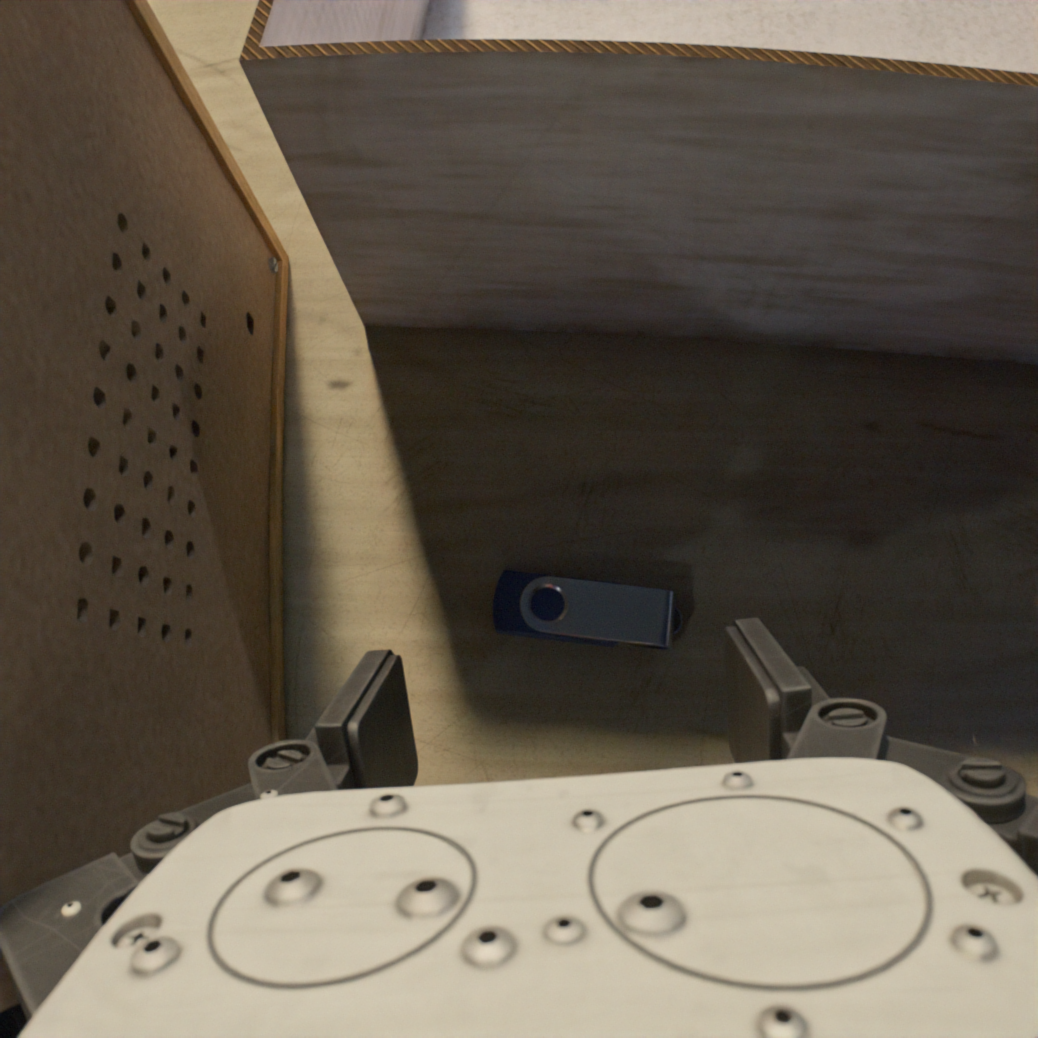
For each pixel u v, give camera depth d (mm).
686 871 67
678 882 66
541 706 226
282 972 59
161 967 61
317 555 244
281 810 91
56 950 85
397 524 245
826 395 249
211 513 196
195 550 184
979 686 219
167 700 161
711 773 90
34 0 125
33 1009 76
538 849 74
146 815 145
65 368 134
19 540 117
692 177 180
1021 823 92
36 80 126
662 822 78
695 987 52
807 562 233
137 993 58
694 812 79
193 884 75
